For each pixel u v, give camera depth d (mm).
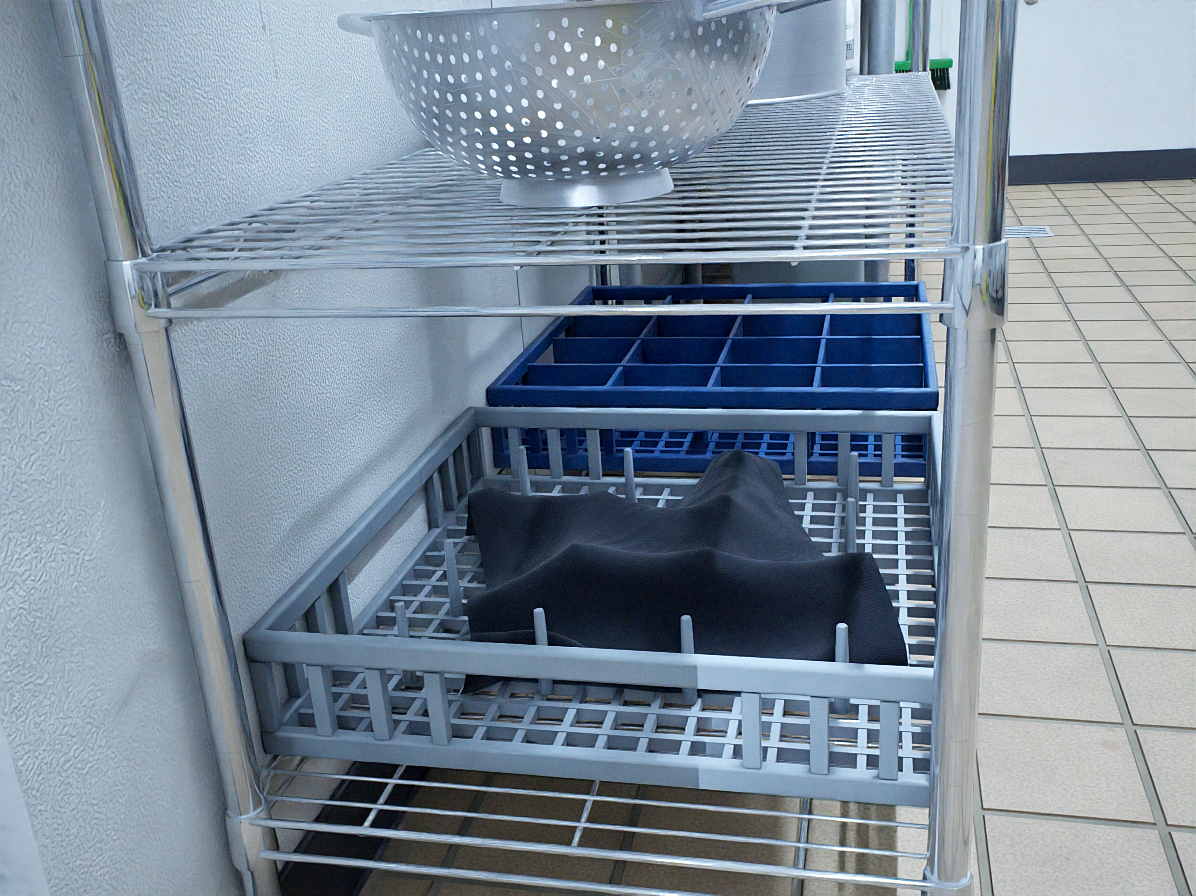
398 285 1098
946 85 4029
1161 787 1082
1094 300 2663
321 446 952
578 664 782
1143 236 3248
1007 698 1227
